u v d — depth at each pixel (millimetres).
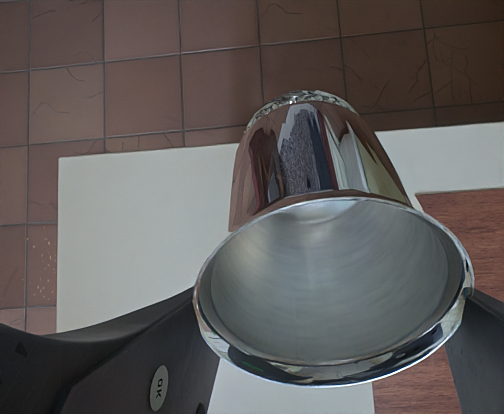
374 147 130
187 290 122
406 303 136
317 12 1088
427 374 291
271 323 146
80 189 331
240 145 155
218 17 1109
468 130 312
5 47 1150
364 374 135
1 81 1136
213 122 1071
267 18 1097
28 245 1066
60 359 63
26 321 1040
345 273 162
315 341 145
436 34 1054
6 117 1120
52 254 1058
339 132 129
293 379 136
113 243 323
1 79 1137
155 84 1098
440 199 306
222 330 127
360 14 1078
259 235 172
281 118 143
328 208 182
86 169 333
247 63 1085
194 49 1102
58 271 323
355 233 172
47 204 1077
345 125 135
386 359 133
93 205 328
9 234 1074
